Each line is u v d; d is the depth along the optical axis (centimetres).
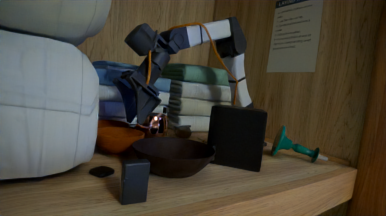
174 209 32.7
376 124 61.3
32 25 34.1
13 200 29.5
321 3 78.4
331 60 75.1
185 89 88.8
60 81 31.2
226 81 99.9
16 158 29.1
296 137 84.3
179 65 91.4
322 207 54.7
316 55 79.5
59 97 30.4
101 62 77.6
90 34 43.8
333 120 73.7
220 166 54.6
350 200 65.8
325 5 77.2
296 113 84.8
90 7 34.5
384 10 61.5
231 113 54.2
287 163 64.5
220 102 100.3
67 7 32.5
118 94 75.1
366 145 63.1
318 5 79.3
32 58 29.9
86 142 34.3
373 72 62.8
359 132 66.9
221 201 36.8
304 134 81.8
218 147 55.3
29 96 28.2
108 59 102.1
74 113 32.0
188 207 33.7
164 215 30.9
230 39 77.0
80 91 32.9
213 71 95.4
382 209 59.4
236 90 82.9
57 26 35.2
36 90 28.7
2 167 29.0
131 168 32.3
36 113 28.8
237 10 114.1
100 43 99.4
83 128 33.4
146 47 57.1
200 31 67.6
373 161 61.3
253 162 53.7
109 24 100.4
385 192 58.9
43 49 32.1
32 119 28.6
